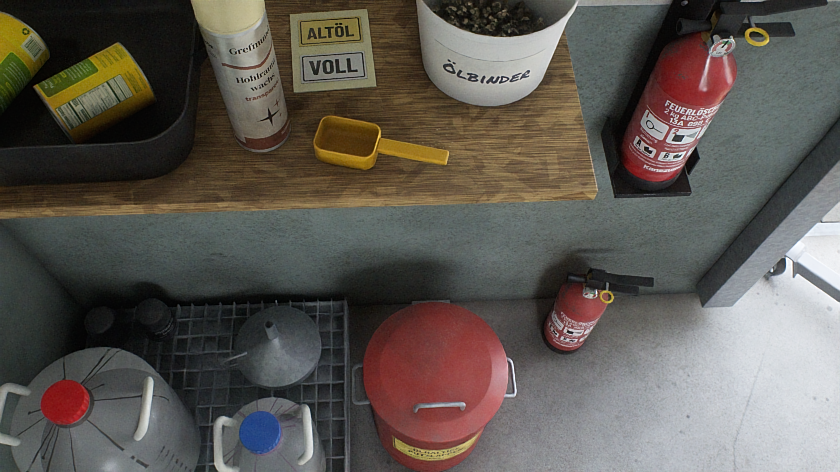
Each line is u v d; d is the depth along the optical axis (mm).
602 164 1358
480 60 780
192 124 794
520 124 852
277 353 1620
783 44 1096
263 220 1472
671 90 1011
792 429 1752
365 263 1667
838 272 1965
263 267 1658
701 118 1039
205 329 1734
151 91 804
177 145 759
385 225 1517
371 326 1853
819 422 1762
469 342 1434
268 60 717
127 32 901
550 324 1760
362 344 1829
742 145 1327
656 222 1569
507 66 789
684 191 1204
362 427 1727
